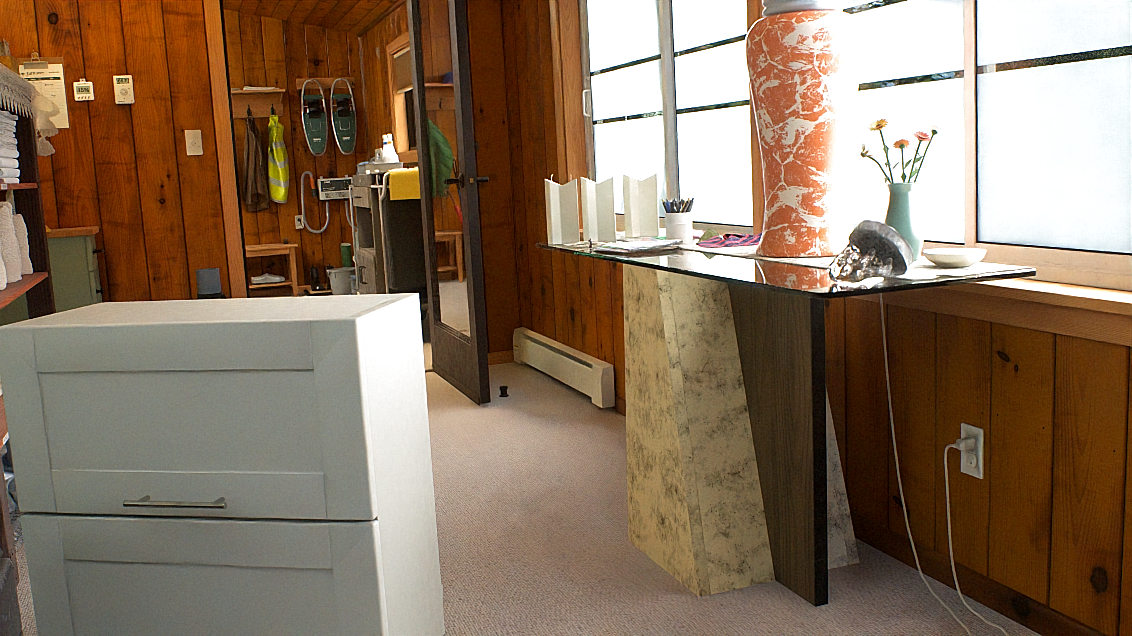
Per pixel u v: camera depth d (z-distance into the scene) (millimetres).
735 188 3478
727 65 3442
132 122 4699
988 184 2326
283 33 8874
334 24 8750
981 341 2249
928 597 2358
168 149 4762
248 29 8769
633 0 3992
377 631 1958
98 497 2032
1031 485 2148
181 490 1992
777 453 2439
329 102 9073
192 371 1954
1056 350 2050
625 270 2704
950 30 2438
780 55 2376
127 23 4637
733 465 2514
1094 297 1925
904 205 2226
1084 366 1986
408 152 7540
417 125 5080
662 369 2536
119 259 4749
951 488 2388
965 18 2331
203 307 2158
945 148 2499
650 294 2569
